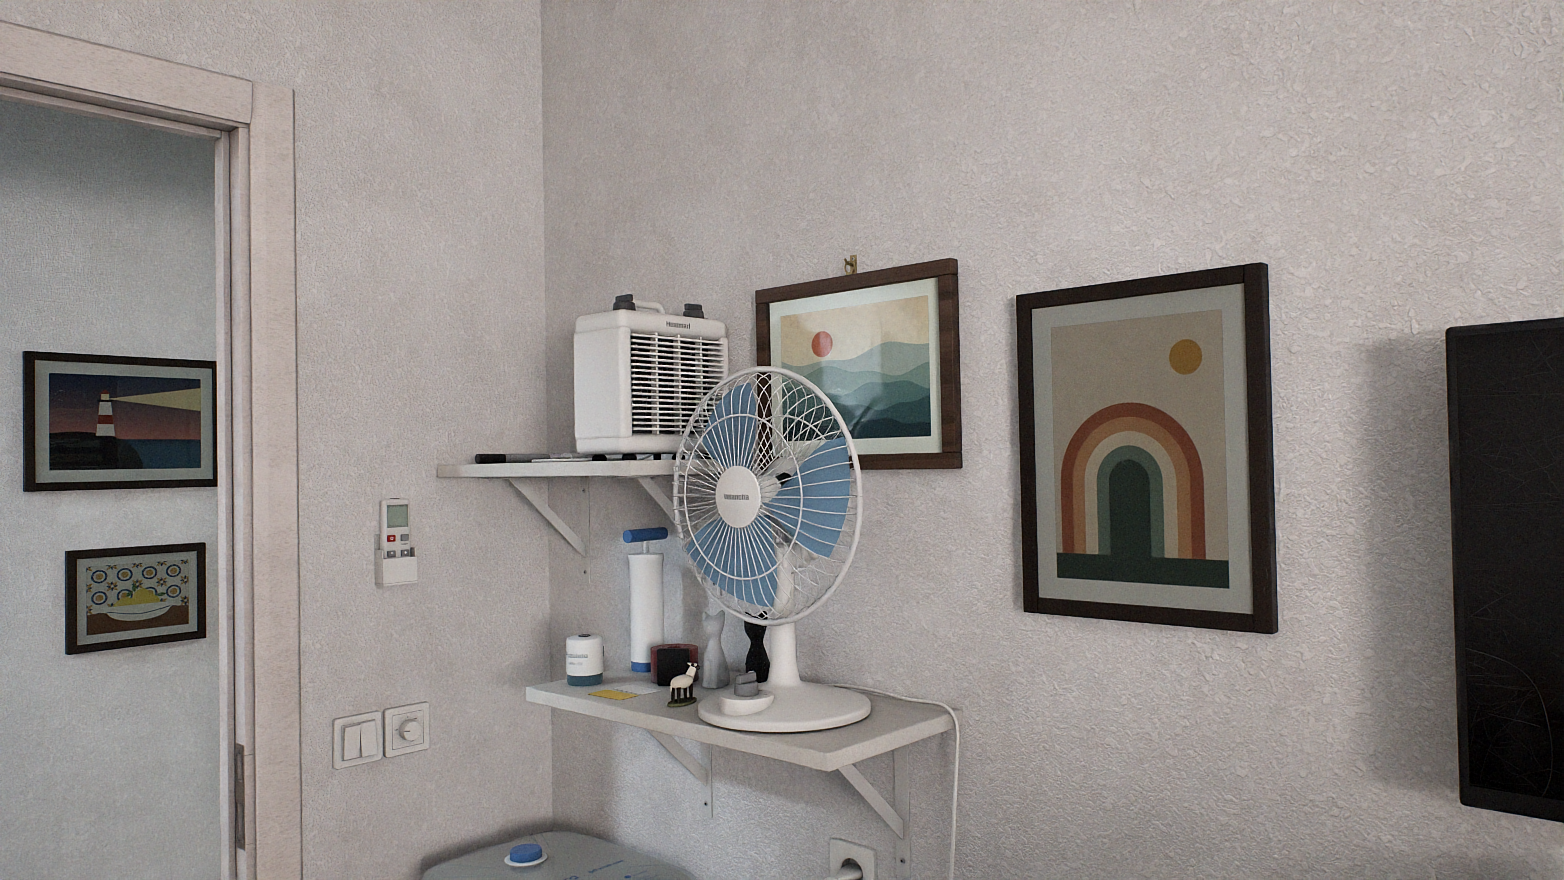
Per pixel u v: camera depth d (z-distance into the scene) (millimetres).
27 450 2436
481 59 1982
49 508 2482
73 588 2495
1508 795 947
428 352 1888
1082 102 1318
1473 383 965
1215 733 1209
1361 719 1108
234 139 1673
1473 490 965
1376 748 1099
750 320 1700
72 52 1487
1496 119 1030
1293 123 1154
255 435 1660
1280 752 1162
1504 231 1025
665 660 1614
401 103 1863
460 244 1940
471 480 1944
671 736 1707
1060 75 1338
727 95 1736
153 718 2630
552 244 2056
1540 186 1006
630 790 1897
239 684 1657
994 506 1401
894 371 1496
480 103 1978
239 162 1661
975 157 1421
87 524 2537
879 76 1529
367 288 1808
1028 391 1345
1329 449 1129
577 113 2003
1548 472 927
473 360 1953
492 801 1958
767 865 1674
